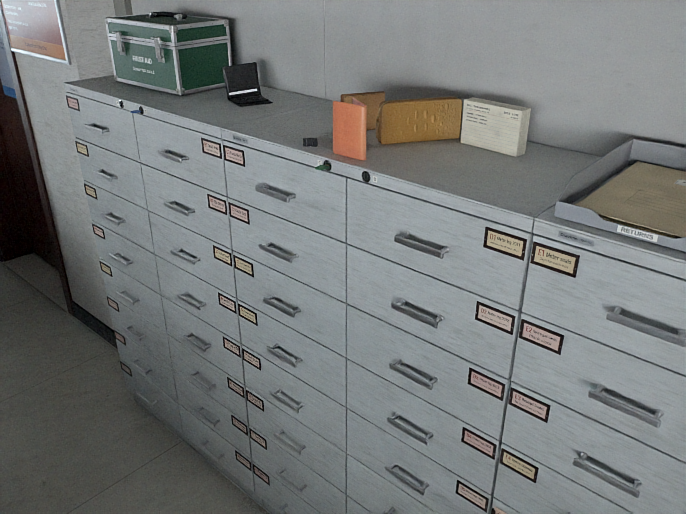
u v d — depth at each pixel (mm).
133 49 1953
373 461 1607
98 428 2585
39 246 3925
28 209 3830
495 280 1147
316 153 1371
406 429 1424
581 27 1285
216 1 2034
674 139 1237
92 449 2478
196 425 2295
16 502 2244
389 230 1287
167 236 1950
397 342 1388
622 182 1139
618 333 1015
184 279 1971
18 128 3488
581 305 1044
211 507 2221
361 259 1376
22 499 2256
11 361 3001
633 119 1277
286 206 1493
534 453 1226
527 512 1294
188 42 1842
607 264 988
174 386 2310
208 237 1785
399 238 1235
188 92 1894
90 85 2035
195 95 1896
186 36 1832
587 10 1266
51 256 3837
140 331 2352
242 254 1701
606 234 987
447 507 1466
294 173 1431
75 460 2425
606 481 1094
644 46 1217
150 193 1930
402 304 1324
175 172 1787
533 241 1065
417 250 1253
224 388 2040
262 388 1870
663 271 931
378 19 1623
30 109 2834
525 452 1241
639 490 1090
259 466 2061
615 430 1084
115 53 2027
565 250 1029
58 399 2750
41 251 3932
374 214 1301
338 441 1687
